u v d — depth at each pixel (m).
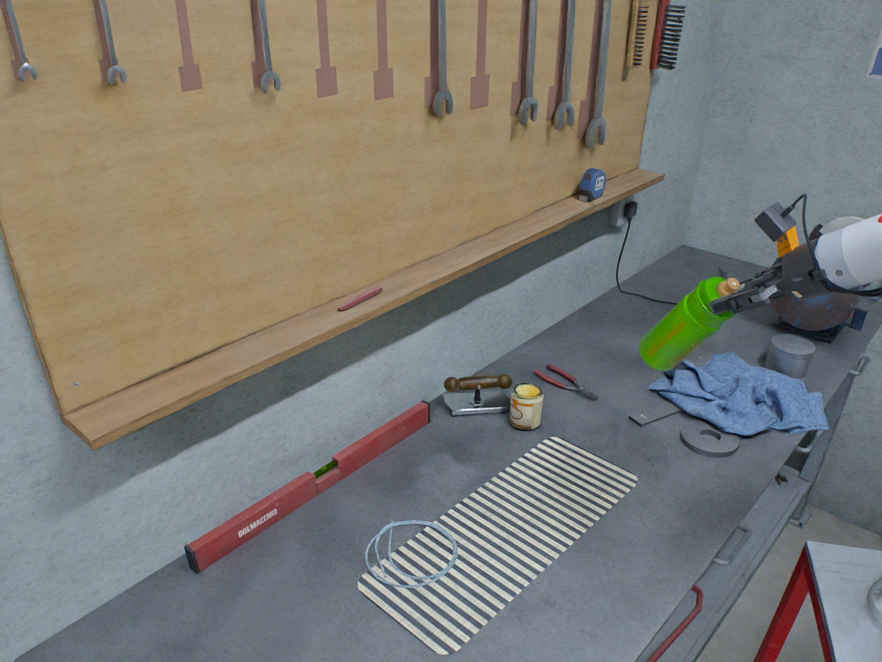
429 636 1.070
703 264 2.280
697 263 2.287
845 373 1.710
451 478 1.385
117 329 0.968
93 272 0.911
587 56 1.569
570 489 1.352
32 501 0.987
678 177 2.241
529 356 1.788
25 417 0.933
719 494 1.342
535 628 1.085
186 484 1.193
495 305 1.714
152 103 0.882
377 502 1.327
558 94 1.540
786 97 2.043
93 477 1.050
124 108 0.857
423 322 1.520
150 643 1.063
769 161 2.162
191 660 1.039
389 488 1.361
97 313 0.937
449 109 1.263
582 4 1.480
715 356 1.753
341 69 1.083
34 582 1.037
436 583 1.157
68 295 0.897
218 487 1.251
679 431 1.513
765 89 2.075
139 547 1.168
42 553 1.030
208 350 1.098
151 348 1.021
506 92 1.405
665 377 1.687
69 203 0.852
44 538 1.024
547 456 1.439
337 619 1.101
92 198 0.872
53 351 0.910
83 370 0.953
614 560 1.202
